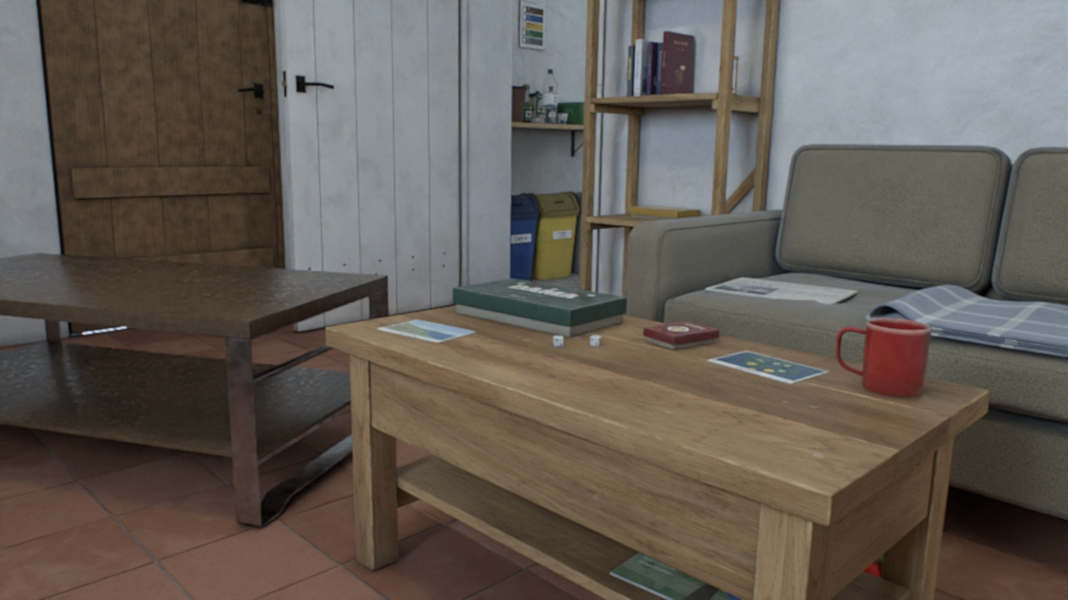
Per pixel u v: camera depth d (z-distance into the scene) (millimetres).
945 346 1516
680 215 2673
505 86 4006
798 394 1065
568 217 4749
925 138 2286
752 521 864
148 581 1422
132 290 1834
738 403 1023
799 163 2295
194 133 3415
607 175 3159
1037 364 1405
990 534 1642
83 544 1548
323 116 3242
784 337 1733
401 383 1328
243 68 3523
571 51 4963
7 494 1760
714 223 2147
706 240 2095
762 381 1122
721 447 871
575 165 5144
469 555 1531
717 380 1124
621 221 2744
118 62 3164
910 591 1125
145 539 1573
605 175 3166
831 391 1080
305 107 3178
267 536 1593
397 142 3529
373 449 1424
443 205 3776
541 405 1033
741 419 962
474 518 1321
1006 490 1475
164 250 3398
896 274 2087
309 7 3128
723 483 842
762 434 913
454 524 1656
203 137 3446
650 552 976
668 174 2946
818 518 767
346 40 3270
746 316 1801
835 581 891
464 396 1207
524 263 4564
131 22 3176
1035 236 1857
